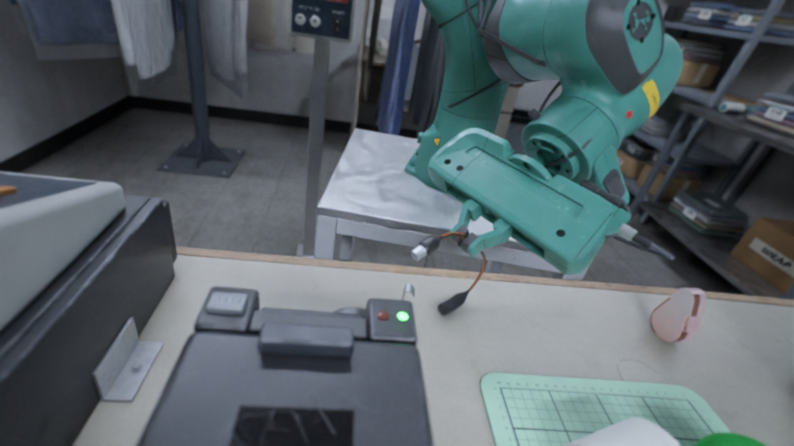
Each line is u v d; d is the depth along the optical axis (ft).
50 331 0.852
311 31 4.512
